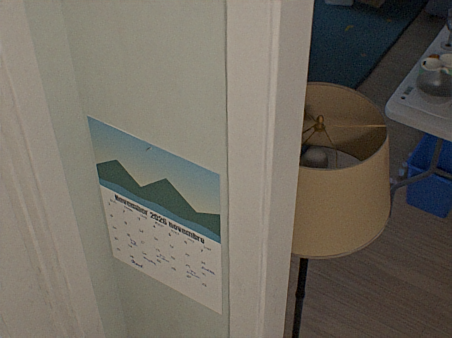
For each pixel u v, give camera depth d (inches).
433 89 107.90
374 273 120.17
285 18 36.82
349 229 57.10
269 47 37.28
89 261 61.55
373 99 154.21
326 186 54.05
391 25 174.54
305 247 57.81
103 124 51.38
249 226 48.29
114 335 71.53
